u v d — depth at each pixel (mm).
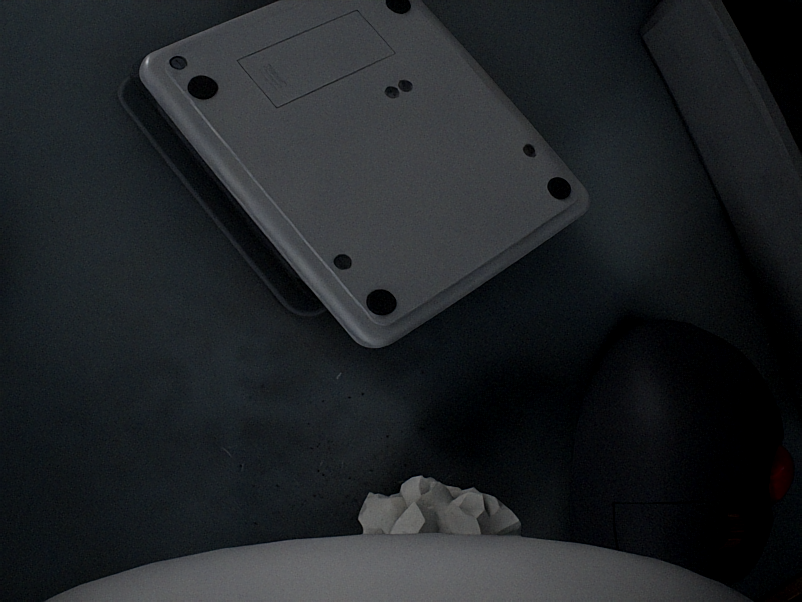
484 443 299
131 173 298
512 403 308
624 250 351
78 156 294
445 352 308
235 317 290
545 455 304
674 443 270
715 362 300
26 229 278
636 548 261
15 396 255
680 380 287
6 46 301
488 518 261
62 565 237
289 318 296
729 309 357
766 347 357
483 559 58
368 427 288
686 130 389
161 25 324
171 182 301
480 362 311
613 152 369
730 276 365
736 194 363
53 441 254
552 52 380
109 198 292
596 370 314
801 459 340
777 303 350
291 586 53
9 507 240
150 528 251
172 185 301
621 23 403
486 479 293
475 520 258
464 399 303
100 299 277
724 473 268
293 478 273
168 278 288
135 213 293
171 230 295
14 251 274
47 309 270
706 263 363
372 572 55
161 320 281
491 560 57
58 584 233
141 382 271
